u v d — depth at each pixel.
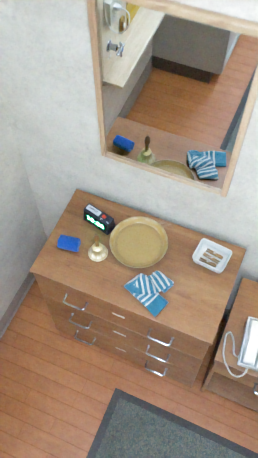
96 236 1.958
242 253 2.085
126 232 2.134
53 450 2.513
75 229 2.154
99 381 2.661
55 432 2.550
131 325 2.139
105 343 2.549
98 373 2.680
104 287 2.024
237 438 2.524
